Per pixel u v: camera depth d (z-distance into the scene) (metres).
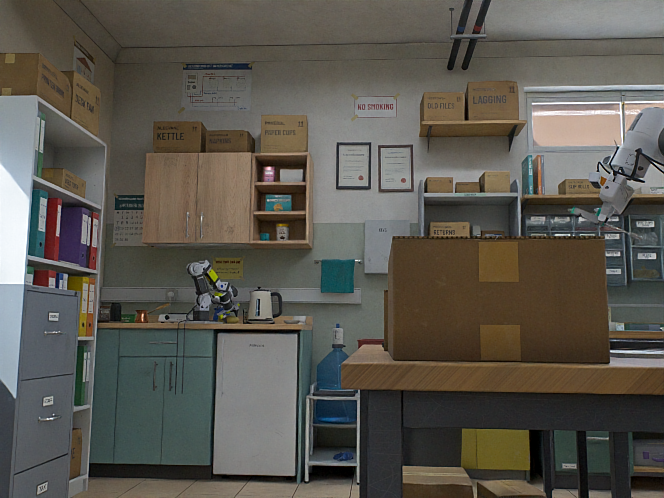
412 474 2.183
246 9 4.123
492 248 0.816
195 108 4.688
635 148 1.707
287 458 3.781
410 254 0.821
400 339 0.809
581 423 0.755
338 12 4.150
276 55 4.681
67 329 2.731
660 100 4.594
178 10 4.146
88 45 4.340
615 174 1.641
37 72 3.081
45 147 3.712
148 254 4.576
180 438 3.816
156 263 4.564
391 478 0.755
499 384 0.732
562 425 0.756
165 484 3.717
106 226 4.620
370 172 4.538
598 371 0.727
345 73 4.655
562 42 4.520
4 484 2.310
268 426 3.811
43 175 3.404
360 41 4.559
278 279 4.497
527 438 3.901
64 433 2.708
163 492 3.532
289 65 4.688
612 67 4.541
